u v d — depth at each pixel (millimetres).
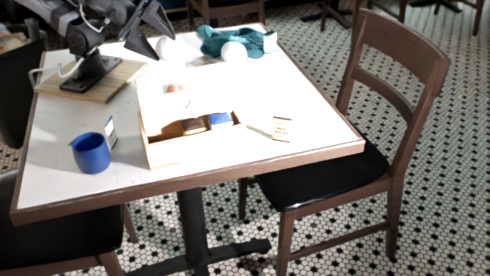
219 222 1704
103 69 1126
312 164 1283
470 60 2770
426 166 1945
